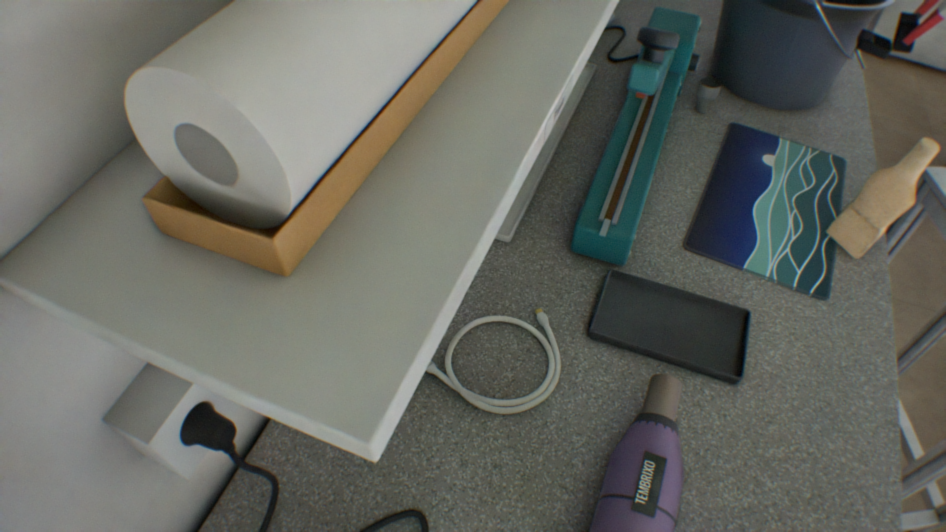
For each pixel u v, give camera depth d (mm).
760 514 567
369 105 316
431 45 373
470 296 746
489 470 599
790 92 989
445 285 291
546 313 730
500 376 671
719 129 982
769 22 910
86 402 393
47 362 352
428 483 590
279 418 258
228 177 281
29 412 346
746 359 686
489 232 322
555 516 569
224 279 293
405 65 342
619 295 745
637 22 1230
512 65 426
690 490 585
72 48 307
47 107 304
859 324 719
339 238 312
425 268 298
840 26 871
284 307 282
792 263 782
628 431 577
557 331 712
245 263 300
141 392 426
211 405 458
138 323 275
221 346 267
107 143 352
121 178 345
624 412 642
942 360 1714
